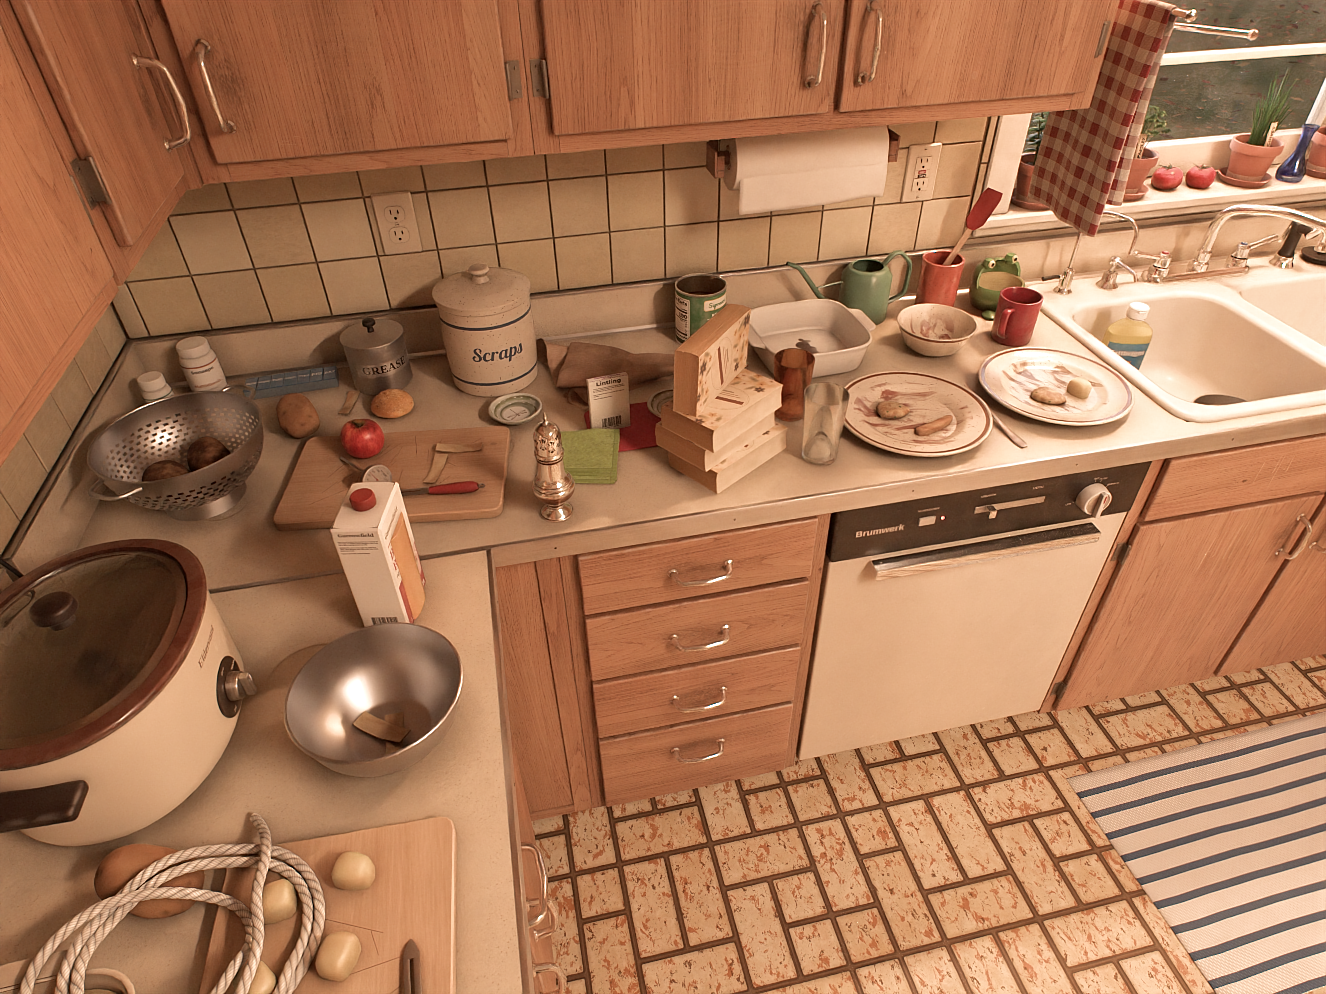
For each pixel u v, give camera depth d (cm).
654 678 153.4
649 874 176.7
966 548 148.8
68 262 75.4
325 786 92.9
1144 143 175.8
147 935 80.6
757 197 147.6
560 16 109.8
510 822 89.0
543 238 160.2
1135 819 183.7
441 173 148.4
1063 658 182.8
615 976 161.1
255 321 157.6
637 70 115.9
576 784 172.1
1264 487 157.7
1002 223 177.2
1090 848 179.2
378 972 75.9
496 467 135.5
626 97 117.8
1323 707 206.0
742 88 120.4
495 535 125.2
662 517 127.7
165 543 98.7
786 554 140.4
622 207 159.3
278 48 105.1
